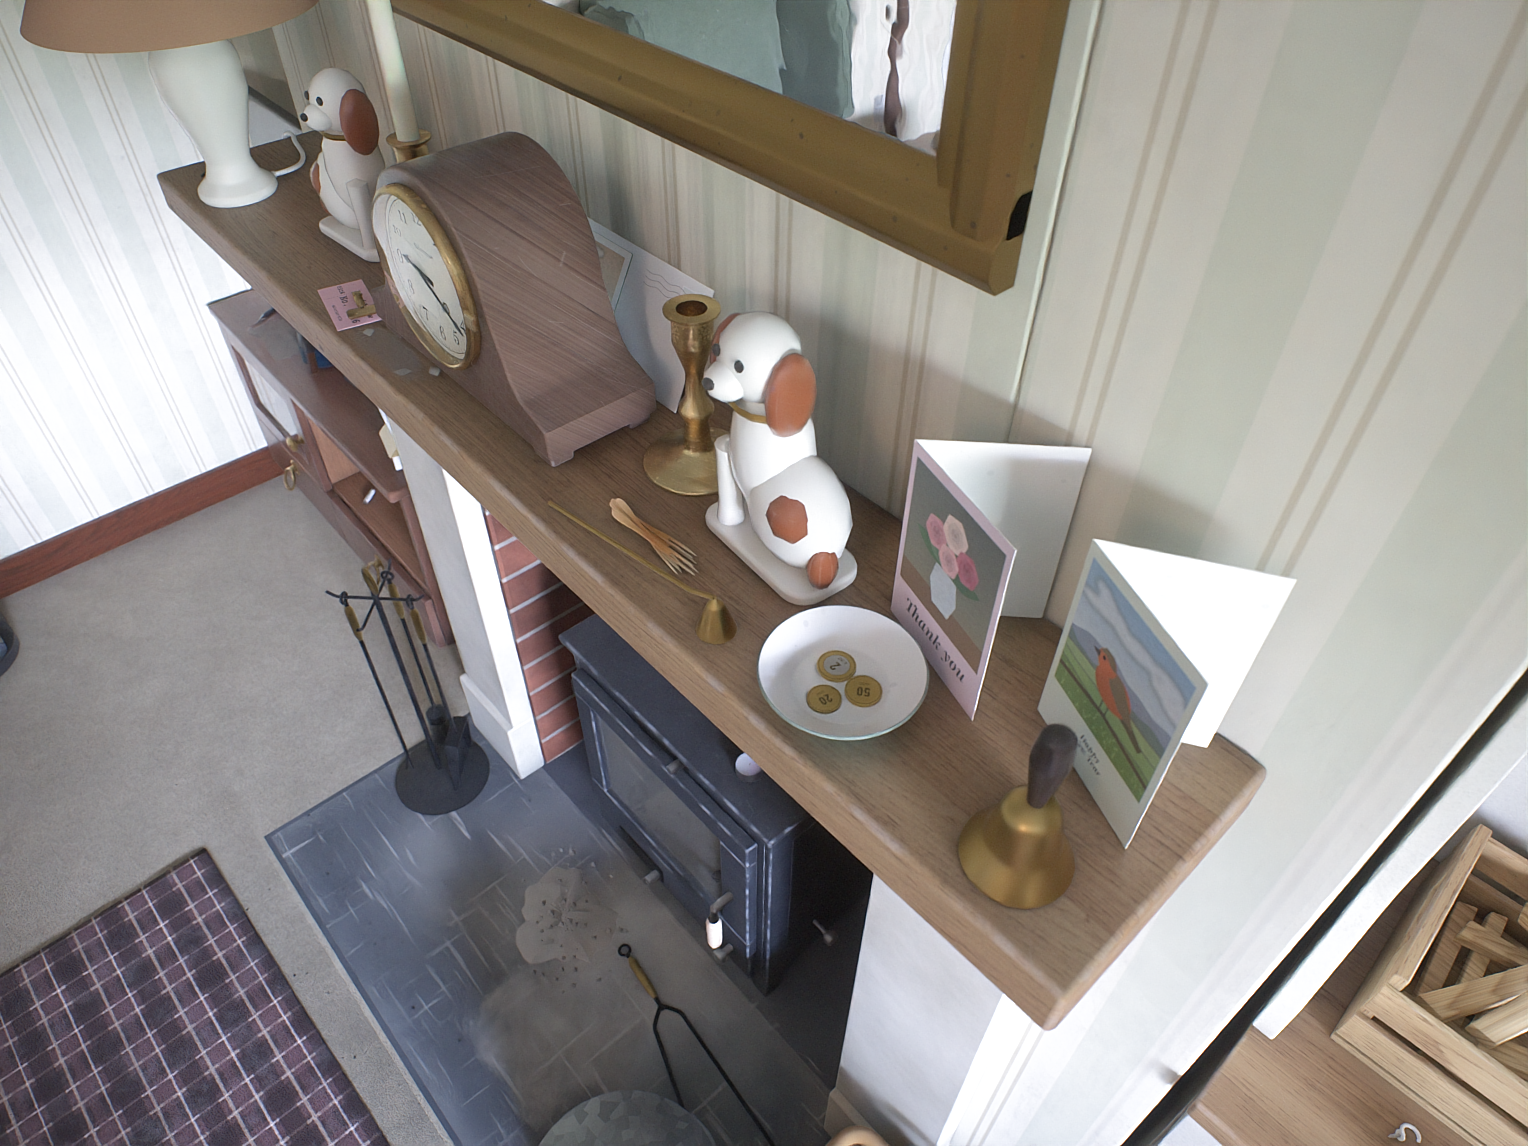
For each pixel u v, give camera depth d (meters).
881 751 0.616
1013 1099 1.116
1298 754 0.592
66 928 1.760
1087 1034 0.928
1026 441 0.639
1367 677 0.533
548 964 1.733
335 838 1.901
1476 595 0.468
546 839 1.908
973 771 0.606
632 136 0.803
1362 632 0.523
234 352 2.346
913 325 0.667
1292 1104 0.821
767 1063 1.620
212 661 2.211
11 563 2.307
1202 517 0.565
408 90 0.912
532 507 0.774
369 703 2.134
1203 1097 0.826
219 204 1.144
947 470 0.613
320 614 2.317
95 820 1.918
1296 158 0.438
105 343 2.215
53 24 0.932
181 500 2.518
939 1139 1.226
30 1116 1.531
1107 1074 0.934
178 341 2.323
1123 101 0.485
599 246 0.903
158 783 1.981
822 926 1.600
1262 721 0.601
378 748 2.052
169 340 2.307
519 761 1.962
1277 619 0.559
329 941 1.755
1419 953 0.792
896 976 1.085
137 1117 1.535
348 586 2.383
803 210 0.694
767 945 1.529
